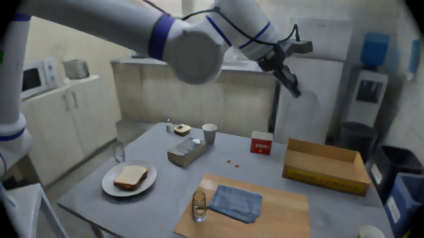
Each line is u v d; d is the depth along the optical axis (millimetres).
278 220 633
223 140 1105
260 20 441
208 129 1099
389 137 1910
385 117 2052
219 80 2257
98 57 2463
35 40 1679
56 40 1893
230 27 441
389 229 566
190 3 2530
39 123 1492
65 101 1699
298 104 2029
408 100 1637
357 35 2077
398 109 1800
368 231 506
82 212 640
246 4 423
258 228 607
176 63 331
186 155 889
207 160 936
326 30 1679
